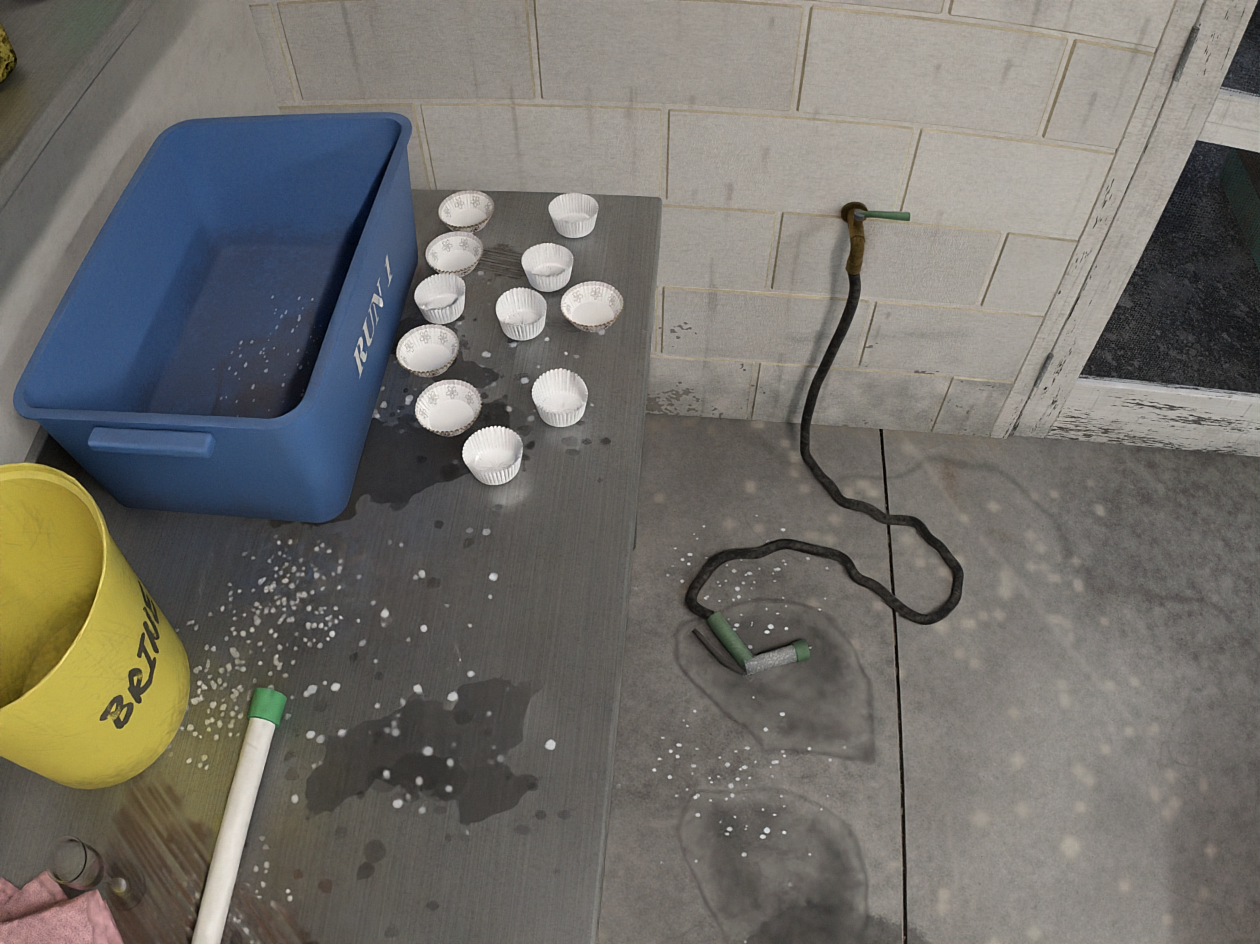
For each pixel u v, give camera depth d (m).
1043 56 1.325
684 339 1.950
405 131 1.040
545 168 1.614
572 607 0.940
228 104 1.341
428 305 1.159
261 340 1.129
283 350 1.119
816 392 1.896
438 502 1.007
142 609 0.785
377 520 0.996
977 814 1.669
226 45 1.303
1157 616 1.877
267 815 0.826
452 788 0.842
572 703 0.887
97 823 0.815
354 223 1.183
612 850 1.651
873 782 1.710
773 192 1.616
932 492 2.051
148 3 0.704
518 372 1.102
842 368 1.985
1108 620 1.875
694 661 1.847
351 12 1.369
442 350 1.119
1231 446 2.062
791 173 1.578
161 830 0.815
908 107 1.440
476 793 0.840
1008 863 1.617
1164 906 1.552
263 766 0.835
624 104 1.495
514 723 0.876
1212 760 1.700
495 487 1.017
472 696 0.891
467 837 0.818
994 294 1.759
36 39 0.655
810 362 1.974
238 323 1.146
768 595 1.922
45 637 0.906
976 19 1.295
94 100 0.998
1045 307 1.771
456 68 1.452
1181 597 1.899
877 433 2.137
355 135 1.077
